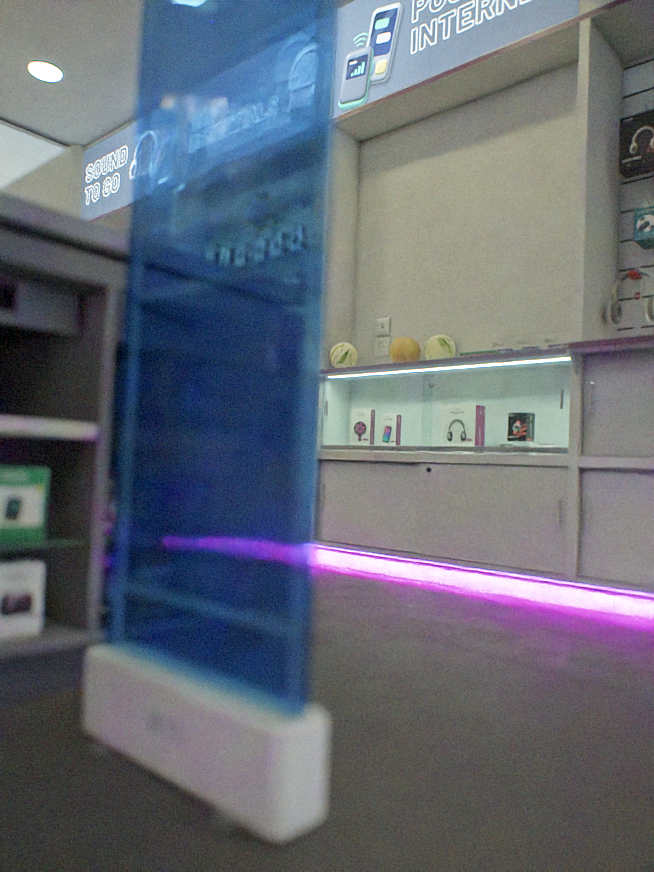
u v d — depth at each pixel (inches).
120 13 134.92
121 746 40.53
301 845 31.83
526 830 34.06
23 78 159.68
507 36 104.21
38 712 46.94
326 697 52.55
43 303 51.94
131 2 131.53
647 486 87.35
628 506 88.76
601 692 56.72
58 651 50.84
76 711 47.42
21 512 49.22
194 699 36.22
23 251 46.89
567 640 74.45
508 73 109.27
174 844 31.46
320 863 30.45
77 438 53.41
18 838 31.40
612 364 91.29
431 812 35.45
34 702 48.81
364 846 31.98
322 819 34.06
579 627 81.25
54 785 36.61
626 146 97.55
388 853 31.48
